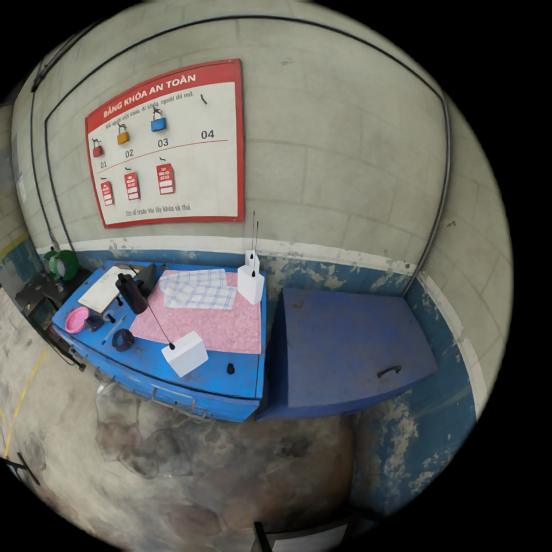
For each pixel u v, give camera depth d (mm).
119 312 495
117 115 316
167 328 447
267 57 165
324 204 461
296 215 511
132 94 263
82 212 629
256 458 633
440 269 303
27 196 555
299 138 348
